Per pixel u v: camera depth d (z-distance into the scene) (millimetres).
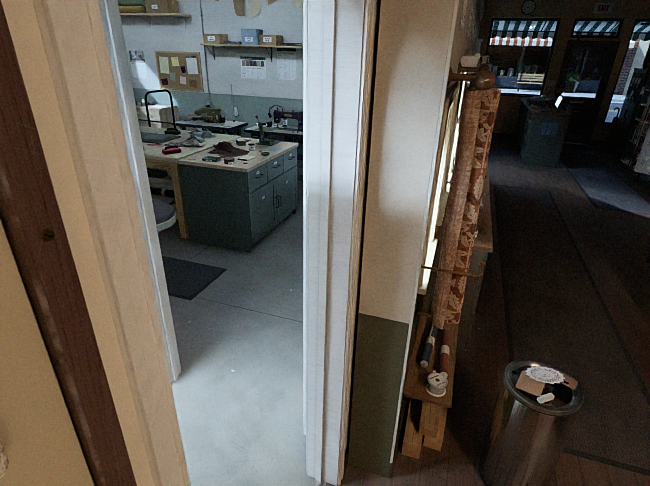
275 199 4339
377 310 1575
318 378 1643
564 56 8841
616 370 2654
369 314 1595
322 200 1310
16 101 221
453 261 1524
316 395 1704
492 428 1847
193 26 6152
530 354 2773
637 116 7299
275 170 4221
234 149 4252
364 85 1146
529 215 5156
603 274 3825
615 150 8608
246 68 6149
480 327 3039
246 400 2357
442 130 1452
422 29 1139
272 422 2223
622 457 2079
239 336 2873
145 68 6707
